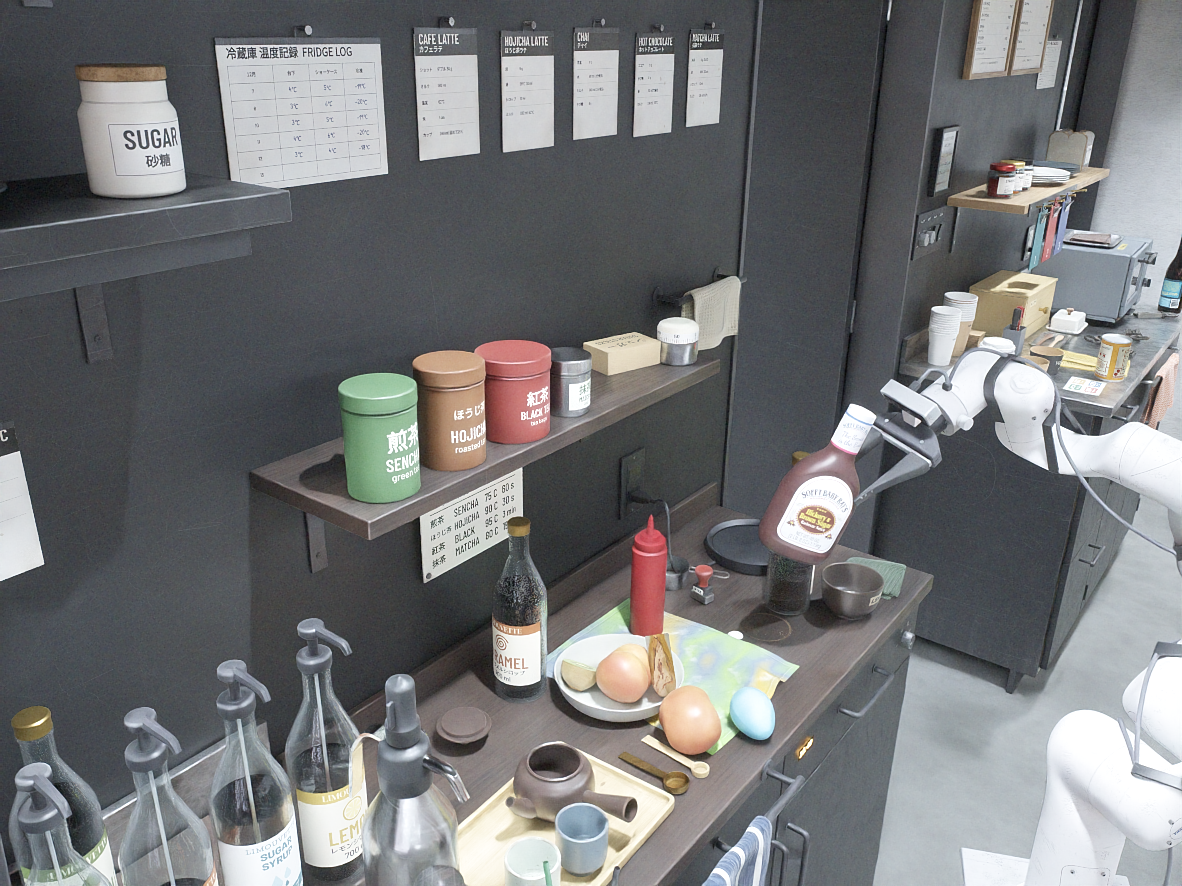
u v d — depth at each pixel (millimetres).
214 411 1085
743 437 3082
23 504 942
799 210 2751
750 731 1379
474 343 1390
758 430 3042
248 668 1211
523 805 1196
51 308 921
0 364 897
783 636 1638
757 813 1435
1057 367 2724
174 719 1142
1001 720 2793
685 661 1568
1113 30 4071
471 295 1362
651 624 1608
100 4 890
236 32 999
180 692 1140
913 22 2470
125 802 1103
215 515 1119
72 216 720
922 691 2909
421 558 1412
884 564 1835
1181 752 1150
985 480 2760
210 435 1089
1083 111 4221
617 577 1802
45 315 918
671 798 1270
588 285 1567
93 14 888
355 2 1101
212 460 1098
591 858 1141
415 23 1174
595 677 1471
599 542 1779
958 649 2962
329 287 1168
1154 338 3074
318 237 1138
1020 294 2960
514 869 1135
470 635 1536
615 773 1317
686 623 1666
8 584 952
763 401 3001
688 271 1795
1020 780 2572
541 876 1082
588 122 1465
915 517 2920
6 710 981
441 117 1237
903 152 2578
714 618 1683
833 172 2662
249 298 1086
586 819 1190
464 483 1135
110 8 898
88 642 1033
